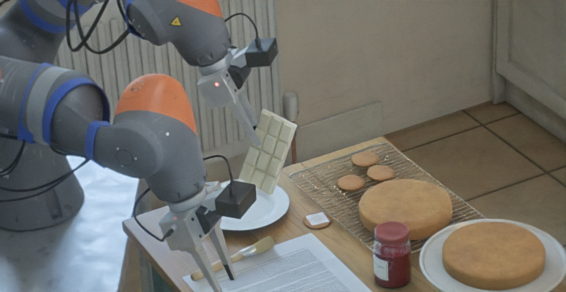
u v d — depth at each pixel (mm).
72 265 3514
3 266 3524
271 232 3374
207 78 3048
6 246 3591
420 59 5129
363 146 3655
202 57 3041
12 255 3559
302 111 4993
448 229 3169
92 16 4385
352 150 3642
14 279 3480
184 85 4622
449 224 3335
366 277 3220
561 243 4620
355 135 5117
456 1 5096
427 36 5101
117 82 4510
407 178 3498
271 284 3215
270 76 4761
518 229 3108
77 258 3536
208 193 2754
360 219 3359
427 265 3072
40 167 3608
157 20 2989
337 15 4895
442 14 5091
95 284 3449
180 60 4584
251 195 2703
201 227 2724
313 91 4979
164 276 3282
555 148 5067
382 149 3639
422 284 3191
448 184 4918
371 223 3311
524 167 4980
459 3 5105
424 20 5067
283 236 3359
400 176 3504
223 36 3042
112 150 2633
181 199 2715
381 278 3175
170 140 2637
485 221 3187
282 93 4925
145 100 2642
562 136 5086
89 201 3733
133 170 2642
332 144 5088
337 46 4947
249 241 3350
